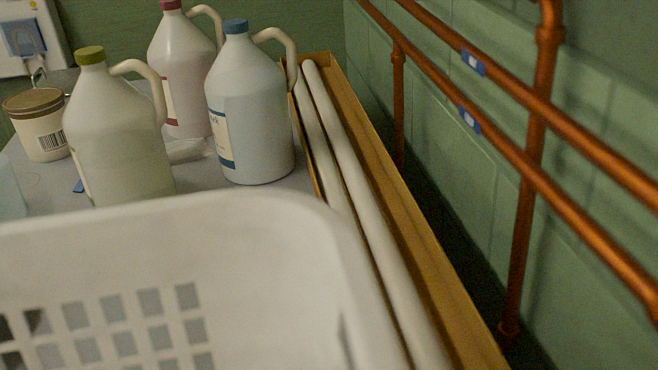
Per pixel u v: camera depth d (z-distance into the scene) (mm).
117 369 529
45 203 1023
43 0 1708
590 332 652
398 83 1113
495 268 917
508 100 773
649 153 502
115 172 878
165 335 712
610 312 604
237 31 915
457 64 947
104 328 509
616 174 442
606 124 562
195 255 494
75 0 1804
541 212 730
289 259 486
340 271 394
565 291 696
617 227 567
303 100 1244
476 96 885
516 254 733
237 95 921
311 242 460
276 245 488
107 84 849
